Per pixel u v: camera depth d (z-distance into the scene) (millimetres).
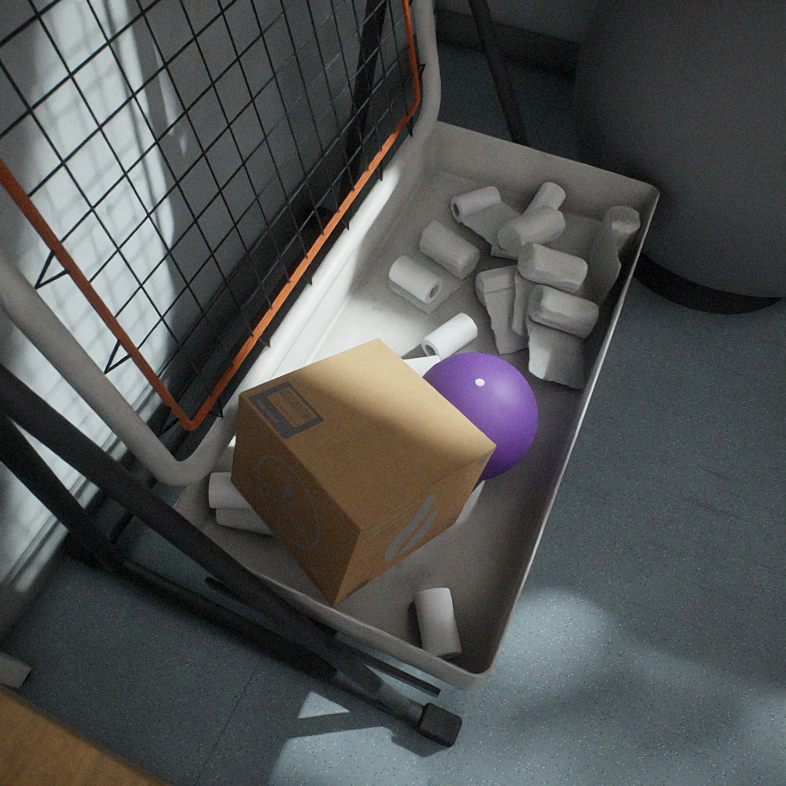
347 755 981
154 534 1155
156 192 1032
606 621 1082
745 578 1117
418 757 980
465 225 1156
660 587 1110
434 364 874
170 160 1034
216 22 1010
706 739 991
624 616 1086
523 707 1016
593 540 1152
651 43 992
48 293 898
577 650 1059
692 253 1134
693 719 1006
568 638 1068
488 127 1710
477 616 820
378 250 1124
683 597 1101
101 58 831
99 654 1052
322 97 1424
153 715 1007
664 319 1396
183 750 983
